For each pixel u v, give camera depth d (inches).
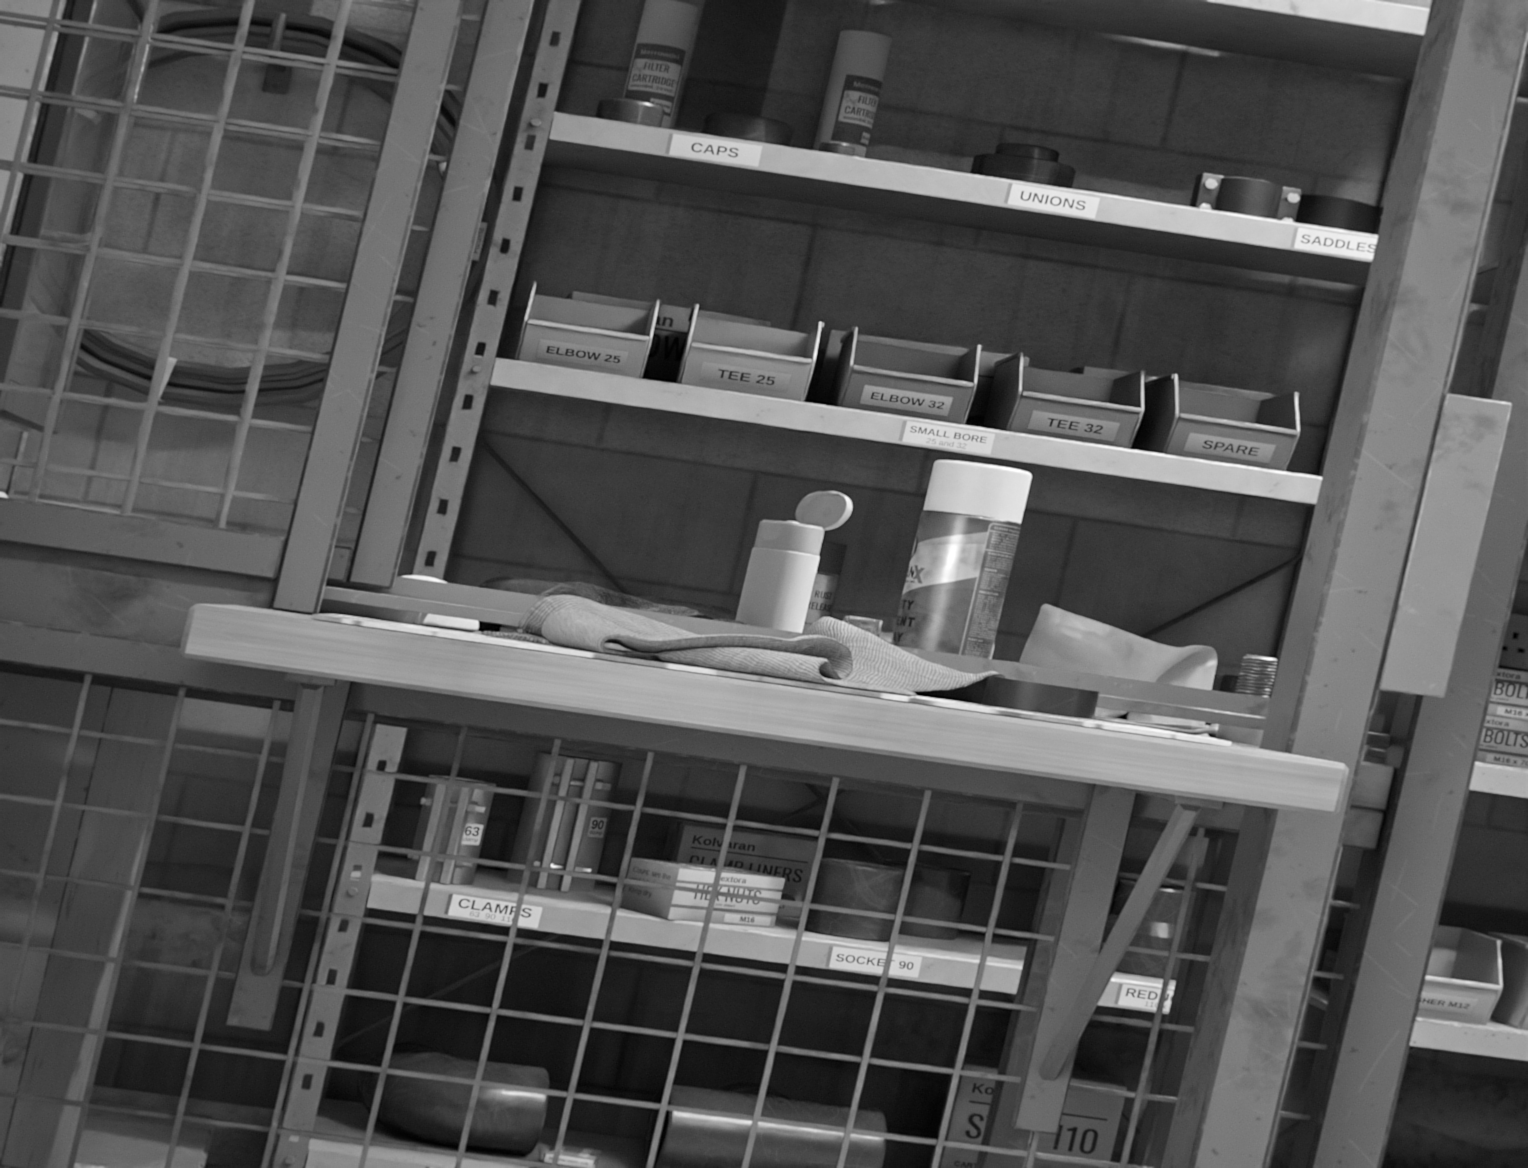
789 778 83.32
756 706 69.06
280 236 184.44
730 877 169.51
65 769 79.22
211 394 180.01
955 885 179.40
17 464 79.33
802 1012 186.07
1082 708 76.61
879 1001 80.52
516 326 185.30
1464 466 77.84
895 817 186.53
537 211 185.44
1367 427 77.69
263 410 184.29
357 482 184.62
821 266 186.52
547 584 170.05
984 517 91.64
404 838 184.62
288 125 184.53
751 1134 80.28
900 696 69.88
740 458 186.10
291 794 73.07
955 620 91.52
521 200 167.62
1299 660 78.31
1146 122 187.87
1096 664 94.31
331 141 81.09
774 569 102.43
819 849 80.45
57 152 109.07
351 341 79.44
